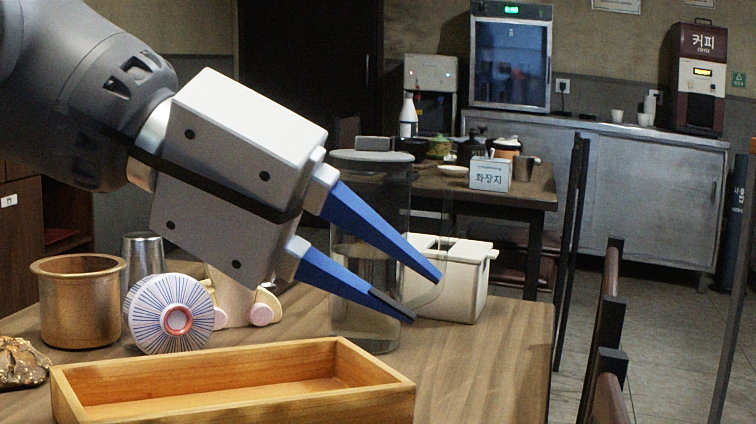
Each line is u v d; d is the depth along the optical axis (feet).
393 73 16.118
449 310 3.637
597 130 13.187
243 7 16.967
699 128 12.411
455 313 3.627
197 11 15.591
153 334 3.166
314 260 1.683
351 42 16.259
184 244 1.802
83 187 1.731
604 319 2.324
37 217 9.585
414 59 14.649
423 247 3.689
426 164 8.932
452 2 15.024
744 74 12.782
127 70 1.597
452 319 3.644
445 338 3.454
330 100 16.928
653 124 14.042
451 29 15.246
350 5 15.965
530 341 3.408
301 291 4.156
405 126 10.220
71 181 1.723
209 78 1.542
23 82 1.595
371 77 16.355
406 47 15.800
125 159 1.653
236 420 2.404
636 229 13.550
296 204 1.580
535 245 7.437
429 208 7.808
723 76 11.872
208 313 3.203
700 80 12.109
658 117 13.943
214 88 1.530
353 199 1.518
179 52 15.168
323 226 18.026
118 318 3.458
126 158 1.651
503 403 2.800
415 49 15.734
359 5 15.883
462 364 3.162
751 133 13.116
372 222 1.513
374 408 2.502
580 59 14.281
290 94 17.262
